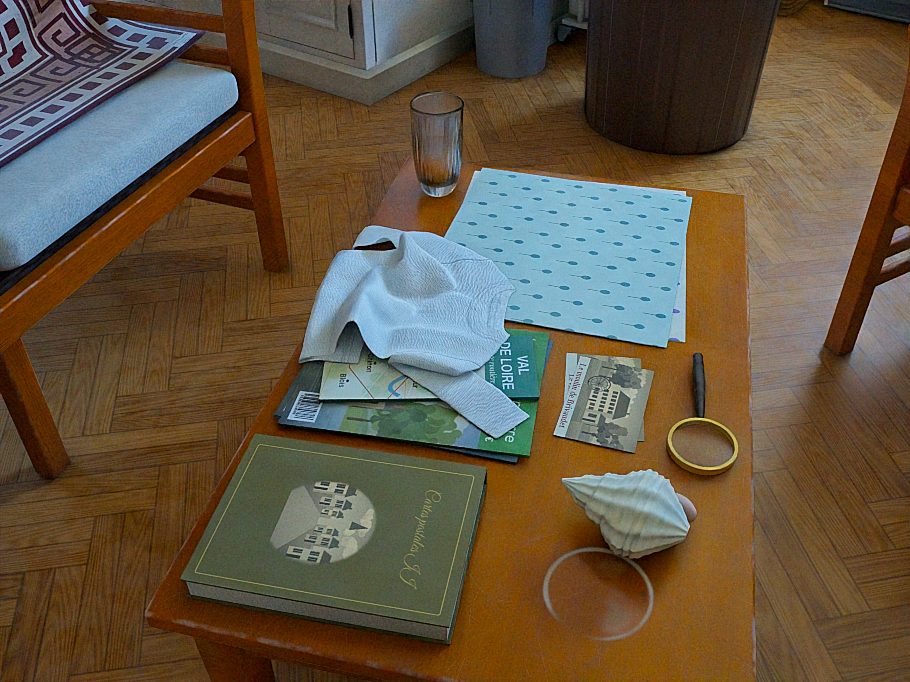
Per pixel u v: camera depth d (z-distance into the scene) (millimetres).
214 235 1890
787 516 1307
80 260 1244
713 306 1171
